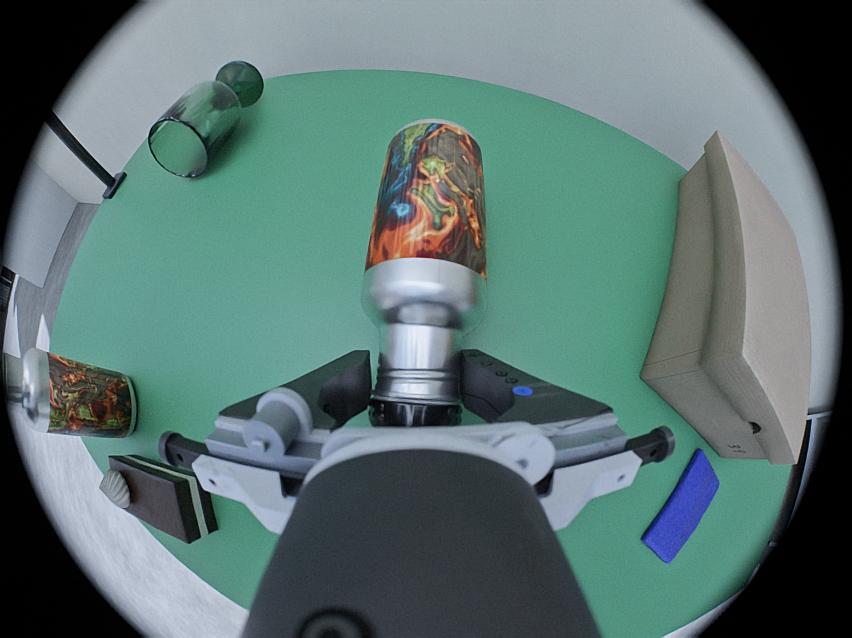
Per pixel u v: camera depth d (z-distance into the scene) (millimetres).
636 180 237
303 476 64
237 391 183
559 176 233
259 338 194
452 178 146
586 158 243
